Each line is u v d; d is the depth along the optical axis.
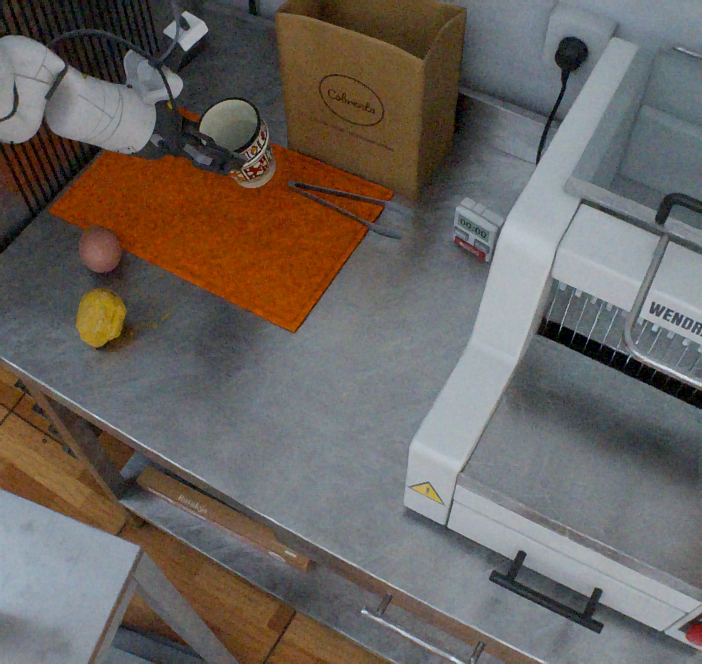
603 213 0.747
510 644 0.850
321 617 1.546
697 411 0.832
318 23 1.027
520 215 0.747
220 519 1.613
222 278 1.116
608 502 0.781
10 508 0.904
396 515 0.935
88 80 0.805
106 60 1.198
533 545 0.815
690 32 0.969
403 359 1.048
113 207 1.192
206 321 1.085
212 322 1.084
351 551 0.913
